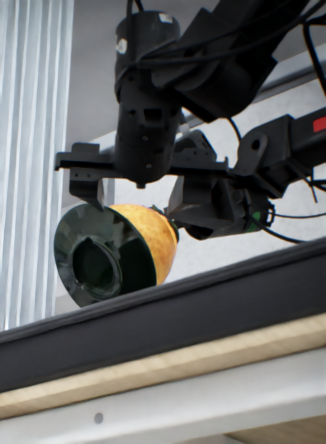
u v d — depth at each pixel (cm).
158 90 106.0
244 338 82.1
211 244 192.7
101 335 90.7
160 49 108.1
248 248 187.2
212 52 103.6
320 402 80.7
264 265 81.7
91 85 392.4
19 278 198.5
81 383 91.5
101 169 120.4
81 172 119.3
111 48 372.5
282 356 83.0
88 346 91.3
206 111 110.7
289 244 181.9
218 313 83.6
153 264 127.3
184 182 120.1
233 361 84.4
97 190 120.1
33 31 216.3
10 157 205.5
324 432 99.8
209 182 120.0
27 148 207.6
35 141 210.9
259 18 100.1
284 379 81.8
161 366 86.5
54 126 213.4
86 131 420.0
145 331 87.8
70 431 94.2
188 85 104.4
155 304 87.9
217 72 104.1
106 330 90.5
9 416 99.6
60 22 225.3
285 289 80.2
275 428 99.3
